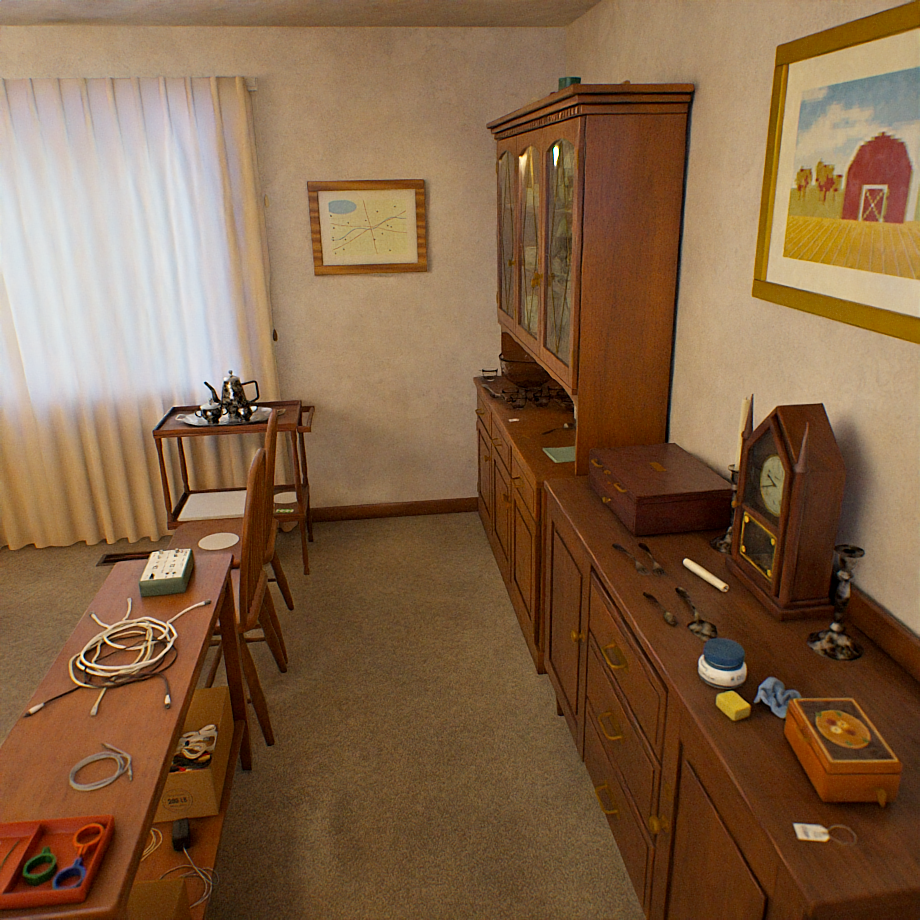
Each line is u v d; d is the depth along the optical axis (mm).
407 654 3113
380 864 2158
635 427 2699
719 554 1990
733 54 2110
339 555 3956
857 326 1595
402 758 2553
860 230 1587
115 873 1246
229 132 3577
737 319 2179
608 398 2652
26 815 1365
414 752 2574
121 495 4015
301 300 3953
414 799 2381
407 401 4194
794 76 1789
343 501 4335
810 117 1736
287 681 2956
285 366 4051
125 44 3494
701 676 1490
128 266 3722
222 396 3652
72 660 1786
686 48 2401
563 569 2351
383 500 4363
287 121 3678
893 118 1470
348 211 3822
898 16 1420
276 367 3977
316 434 4191
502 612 3403
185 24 3457
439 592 3580
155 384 3853
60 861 1266
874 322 1540
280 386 4082
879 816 1170
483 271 4020
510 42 3688
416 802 2369
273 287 3915
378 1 3096
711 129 2267
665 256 2518
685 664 1544
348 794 2405
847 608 1683
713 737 1342
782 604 1682
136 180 3604
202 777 2030
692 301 2470
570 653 2327
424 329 4079
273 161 3727
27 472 3928
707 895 1402
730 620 1693
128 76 3536
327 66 3624
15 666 3090
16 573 3840
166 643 1853
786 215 1858
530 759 2535
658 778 1619
